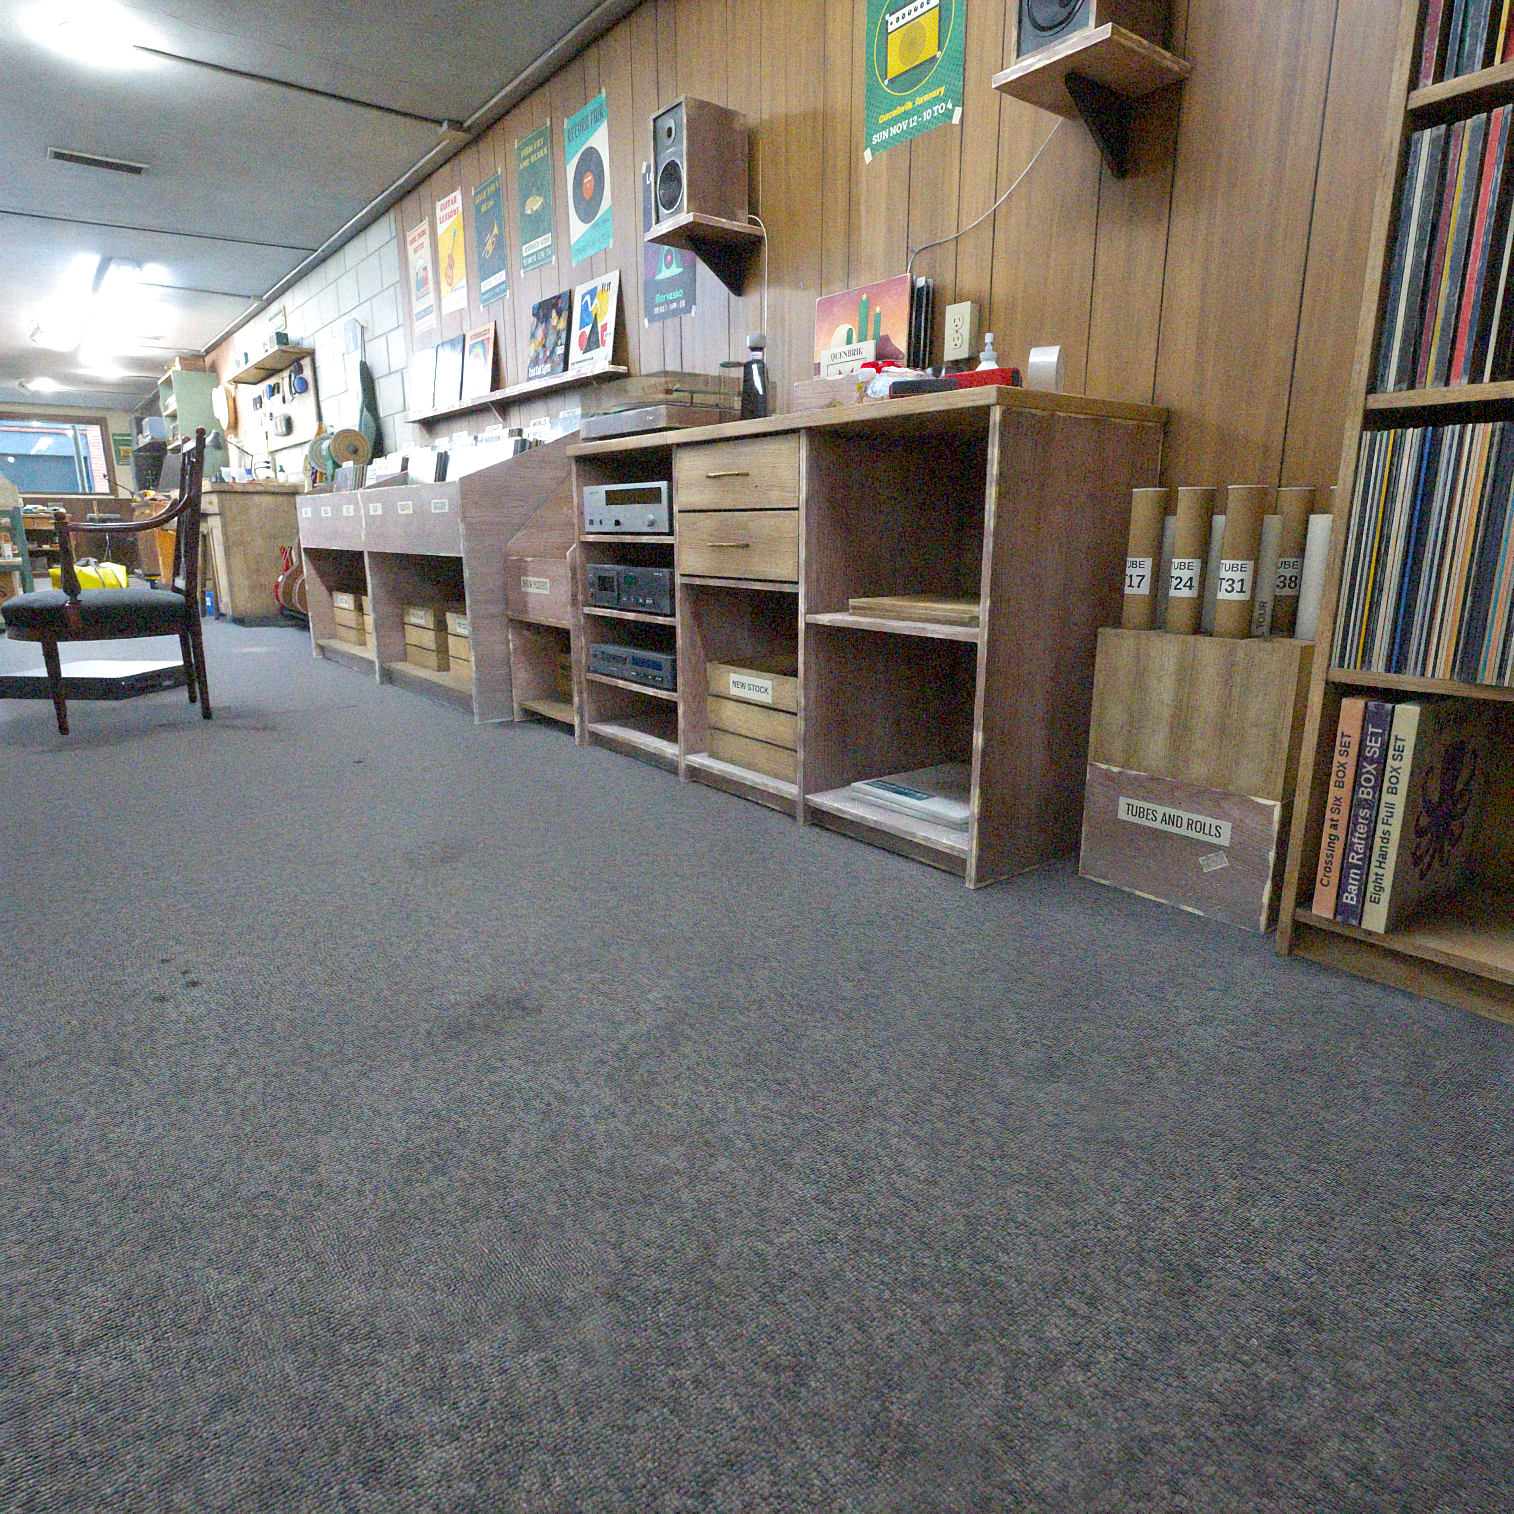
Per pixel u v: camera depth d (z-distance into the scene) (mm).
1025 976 1395
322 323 5957
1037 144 1949
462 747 2849
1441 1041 1217
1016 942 1508
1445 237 1188
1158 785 1637
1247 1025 1257
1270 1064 1166
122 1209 922
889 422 1790
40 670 3793
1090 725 1726
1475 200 1160
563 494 3178
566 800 2295
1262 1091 1110
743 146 2575
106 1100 1098
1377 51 1475
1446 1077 1137
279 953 1475
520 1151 1006
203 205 4769
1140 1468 667
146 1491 652
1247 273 1669
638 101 3007
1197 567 1561
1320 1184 953
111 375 9964
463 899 1687
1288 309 1626
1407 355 1232
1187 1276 837
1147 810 1660
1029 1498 646
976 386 1648
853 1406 714
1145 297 1818
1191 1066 1162
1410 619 1264
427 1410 712
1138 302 1830
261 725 3171
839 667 2076
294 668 4448
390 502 3536
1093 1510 638
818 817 2102
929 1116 1065
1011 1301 810
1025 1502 644
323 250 5524
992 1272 842
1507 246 1132
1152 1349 763
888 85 2224
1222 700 1528
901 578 2139
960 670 2290
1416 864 1369
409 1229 895
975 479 2175
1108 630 1670
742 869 1832
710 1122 1055
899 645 2175
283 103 3623
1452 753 1374
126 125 3818
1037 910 1634
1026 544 1639
